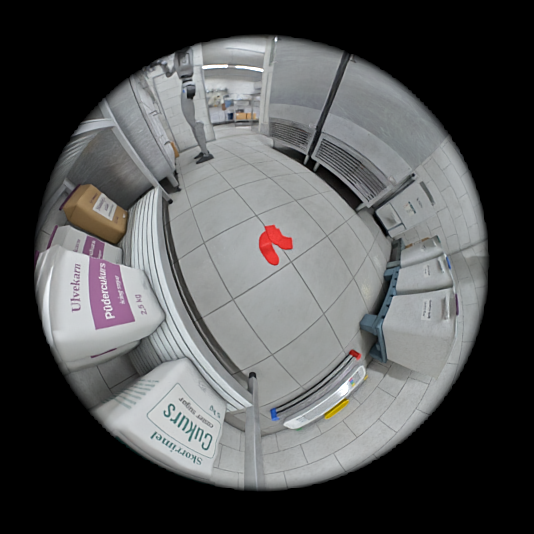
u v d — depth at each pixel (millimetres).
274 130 548
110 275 75
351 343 322
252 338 320
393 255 527
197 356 160
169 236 399
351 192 672
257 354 302
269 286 378
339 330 342
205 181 523
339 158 423
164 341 156
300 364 295
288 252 421
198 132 342
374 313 370
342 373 228
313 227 472
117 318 56
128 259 197
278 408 197
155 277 199
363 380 193
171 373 86
